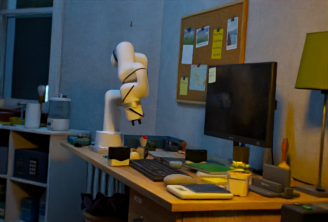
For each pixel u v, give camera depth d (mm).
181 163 2117
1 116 3995
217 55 2662
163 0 3438
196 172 2000
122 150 2054
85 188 3740
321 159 1714
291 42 2108
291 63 2101
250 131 1919
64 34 3926
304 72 1706
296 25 2083
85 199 2495
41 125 3817
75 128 3850
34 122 3624
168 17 3346
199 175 1904
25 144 3772
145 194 1611
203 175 1883
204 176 1891
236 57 2484
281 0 2188
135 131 3548
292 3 2115
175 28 3230
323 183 1885
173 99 3201
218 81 2170
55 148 3469
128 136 3024
